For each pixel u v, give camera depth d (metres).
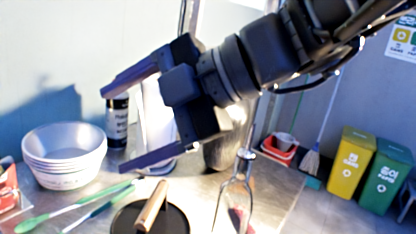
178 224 0.536
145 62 0.298
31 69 3.332
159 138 0.679
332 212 1.990
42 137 0.611
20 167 0.597
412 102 2.151
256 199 0.676
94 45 3.498
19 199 0.503
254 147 2.637
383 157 1.933
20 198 0.475
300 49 0.225
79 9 3.836
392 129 2.282
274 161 0.885
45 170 0.504
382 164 1.947
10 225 0.445
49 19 2.907
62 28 3.027
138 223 0.427
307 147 2.786
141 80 0.323
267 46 0.230
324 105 2.602
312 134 2.729
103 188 0.600
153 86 0.629
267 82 0.234
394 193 1.939
